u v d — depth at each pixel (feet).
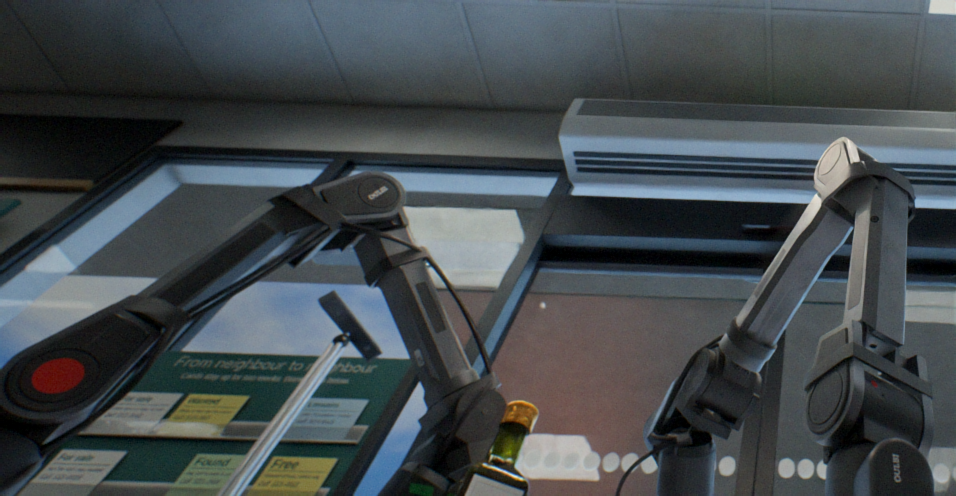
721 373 2.333
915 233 7.567
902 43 8.643
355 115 9.042
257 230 2.158
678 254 7.562
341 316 3.998
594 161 7.630
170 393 5.372
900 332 1.819
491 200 10.708
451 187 8.724
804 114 7.789
